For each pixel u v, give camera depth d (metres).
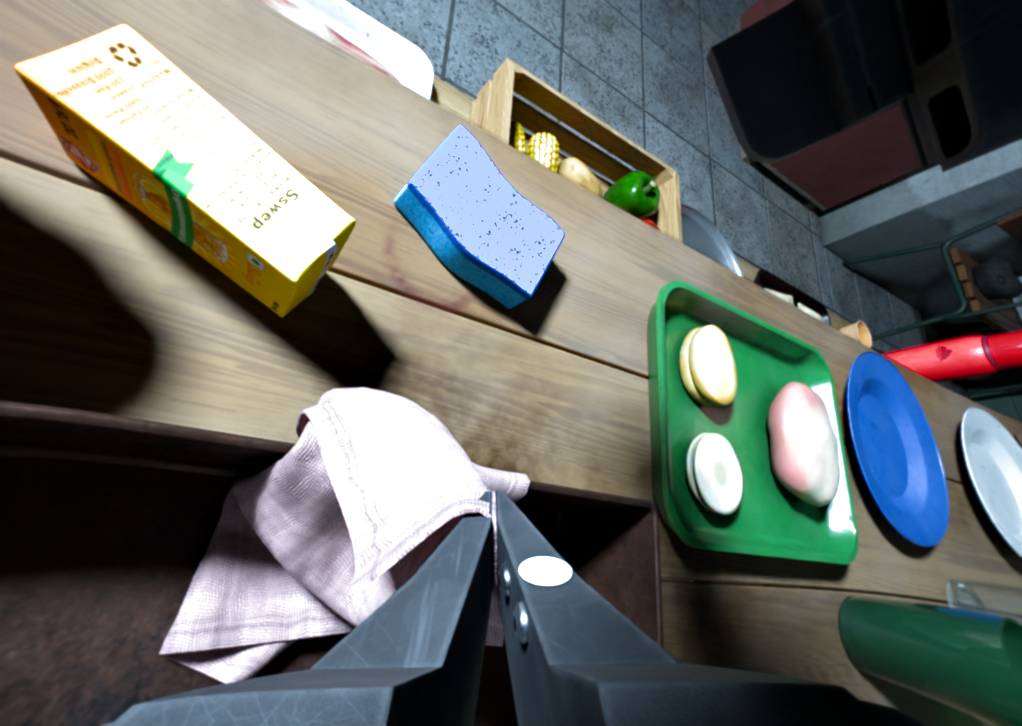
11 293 0.207
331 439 0.151
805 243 2.486
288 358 0.258
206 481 0.188
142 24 0.259
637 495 0.374
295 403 0.254
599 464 0.360
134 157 0.193
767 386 0.510
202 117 0.206
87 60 0.193
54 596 0.161
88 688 0.161
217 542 0.179
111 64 0.196
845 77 0.107
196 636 0.167
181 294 0.238
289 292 0.222
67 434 0.141
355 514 0.135
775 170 2.334
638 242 0.451
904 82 0.106
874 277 2.845
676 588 0.373
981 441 0.798
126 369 0.219
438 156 0.309
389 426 0.157
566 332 0.374
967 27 0.094
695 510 0.402
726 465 0.414
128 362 0.220
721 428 0.449
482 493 0.120
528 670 0.080
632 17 2.064
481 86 1.472
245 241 0.205
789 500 0.481
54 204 0.221
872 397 0.640
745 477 0.451
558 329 0.370
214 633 0.170
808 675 0.435
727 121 2.325
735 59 0.117
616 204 0.847
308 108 0.299
